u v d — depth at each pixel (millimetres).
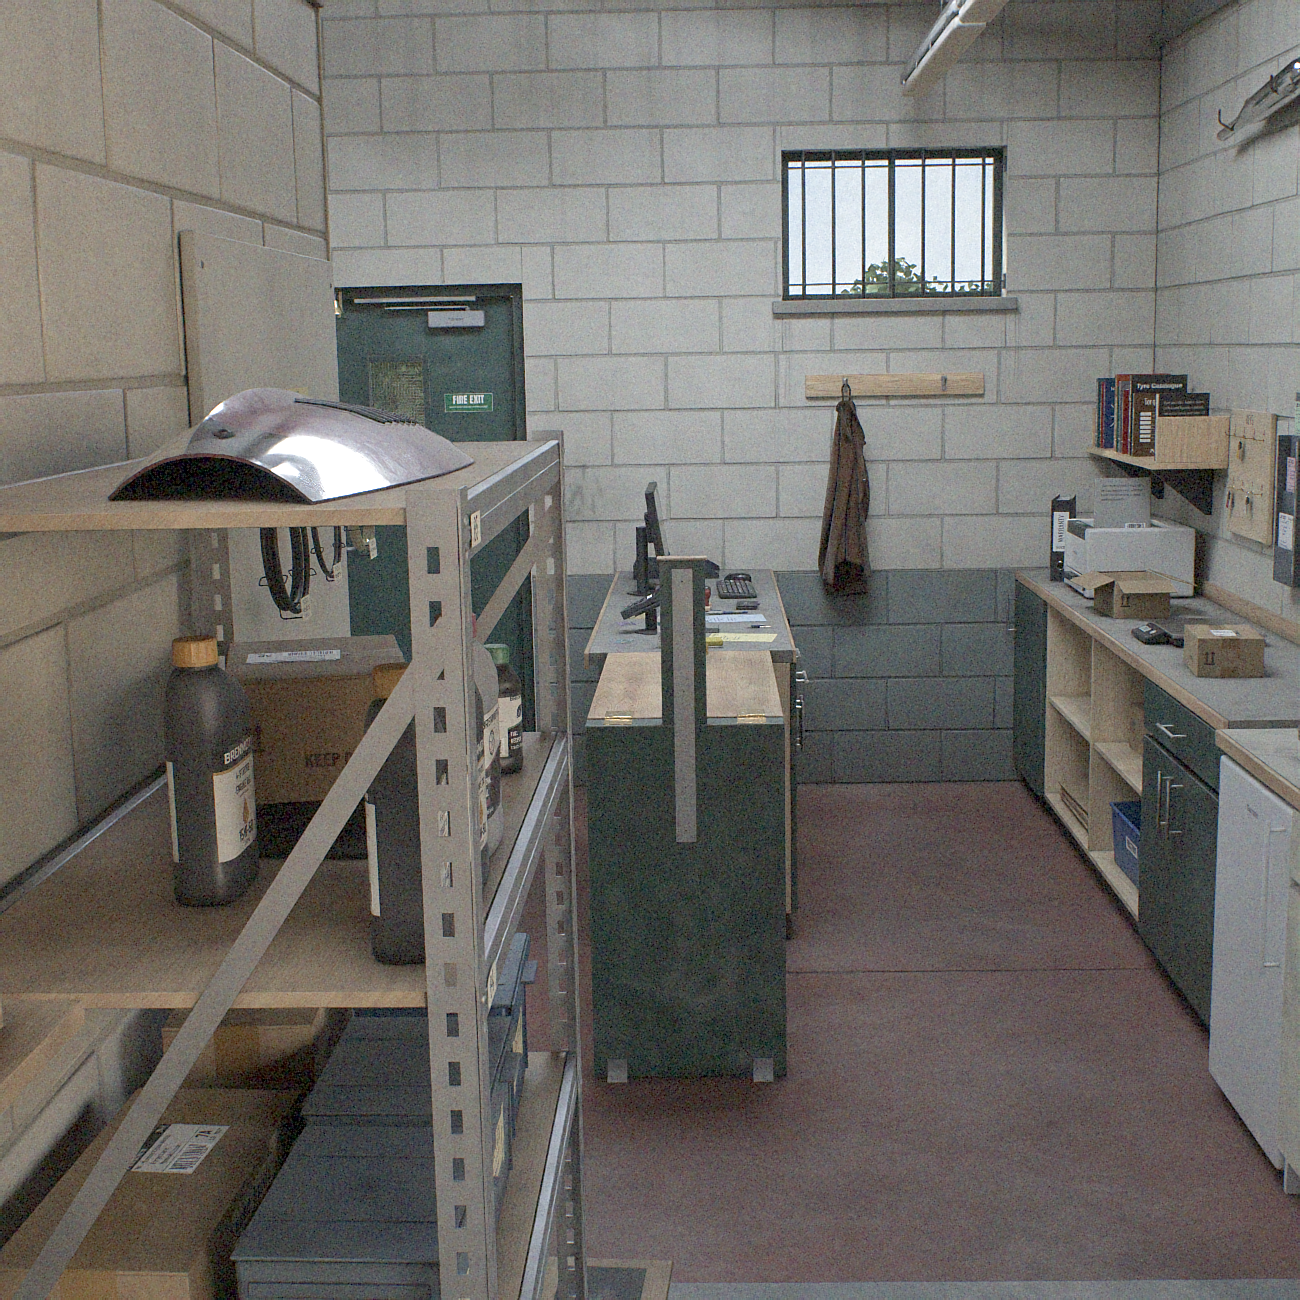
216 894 1497
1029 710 7002
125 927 1453
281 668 1871
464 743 1258
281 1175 1527
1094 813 6003
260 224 2559
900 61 6968
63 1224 1334
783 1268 3544
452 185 7100
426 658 1249
